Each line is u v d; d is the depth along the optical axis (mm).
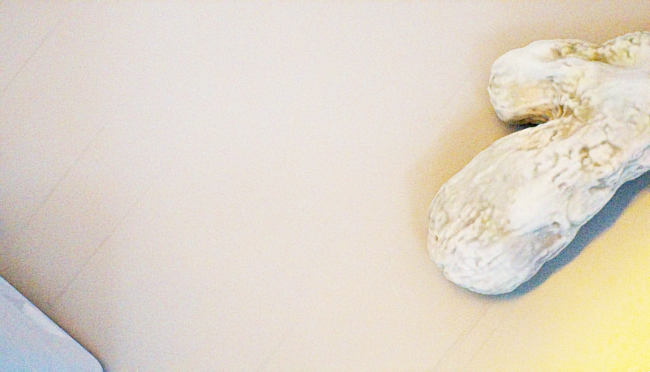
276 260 208
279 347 205
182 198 215
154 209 216
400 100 209
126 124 221
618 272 194
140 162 219
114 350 212
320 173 210
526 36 206
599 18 204
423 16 211
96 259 217
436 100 208
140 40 224
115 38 225
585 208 186
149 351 210
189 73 220
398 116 209
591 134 185
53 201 221
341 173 209
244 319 207
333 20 215
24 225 221
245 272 209
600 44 194
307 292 206
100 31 226
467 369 196
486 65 207
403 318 201
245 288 209
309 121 212
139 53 223
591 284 195
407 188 205
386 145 208
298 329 205
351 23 214
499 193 188
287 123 213
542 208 186
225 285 210
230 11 221
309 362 203
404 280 202
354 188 208
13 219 222
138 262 214
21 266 220
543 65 192
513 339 196
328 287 205
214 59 219
